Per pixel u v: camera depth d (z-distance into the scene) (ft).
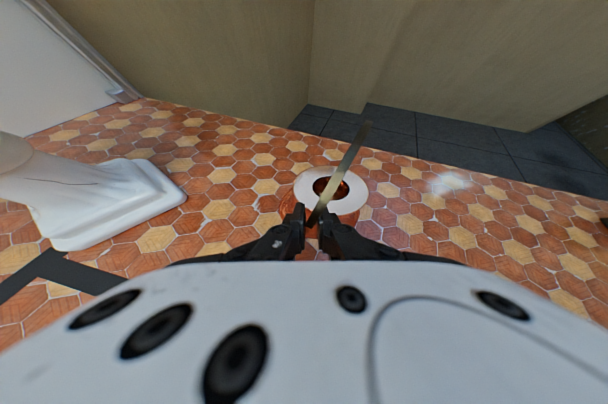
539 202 0.937
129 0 1.236
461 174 1.023
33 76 0.840
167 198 0.686
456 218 0.820
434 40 4.905
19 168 0.412
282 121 4.990
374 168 0.986
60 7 0.995
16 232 0.609
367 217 0.779
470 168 5.152
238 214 0.730
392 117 6.678
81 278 0.543
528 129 6.717
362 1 3.729
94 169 0.567
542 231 0.818
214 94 2.288
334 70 5.264
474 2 4.086
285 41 3.418
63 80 0.926
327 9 3.988
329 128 5.803
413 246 0.712
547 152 6.111
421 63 5.508
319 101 6.485
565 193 1.002
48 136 0.911
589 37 4.166
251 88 2.990
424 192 0.906
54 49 0.861
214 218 0.709
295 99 5.277
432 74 5.726
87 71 0.990
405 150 5.419
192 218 0.701
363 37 4.320
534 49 4.588
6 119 0.823
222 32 2.034
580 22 3.987
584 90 5.153
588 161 5.987
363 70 5.061
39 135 0.910
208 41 1.916
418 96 6.538
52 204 0.500
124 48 1.311
